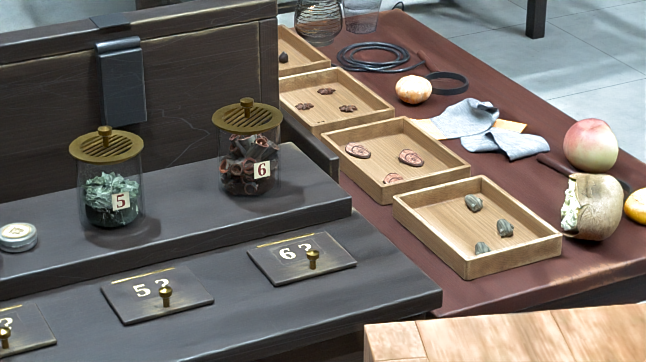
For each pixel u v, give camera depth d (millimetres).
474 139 2130
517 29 4802
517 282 1754
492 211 1913
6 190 1841
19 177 1841
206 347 1520
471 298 1720
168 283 1628
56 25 1814
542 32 4713
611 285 1831
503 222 1847
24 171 1841
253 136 1758
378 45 2495
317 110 2226
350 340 1623
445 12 4962
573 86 4345
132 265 1669
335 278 1650
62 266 1626
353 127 2104
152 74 1866
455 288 1742
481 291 1735
